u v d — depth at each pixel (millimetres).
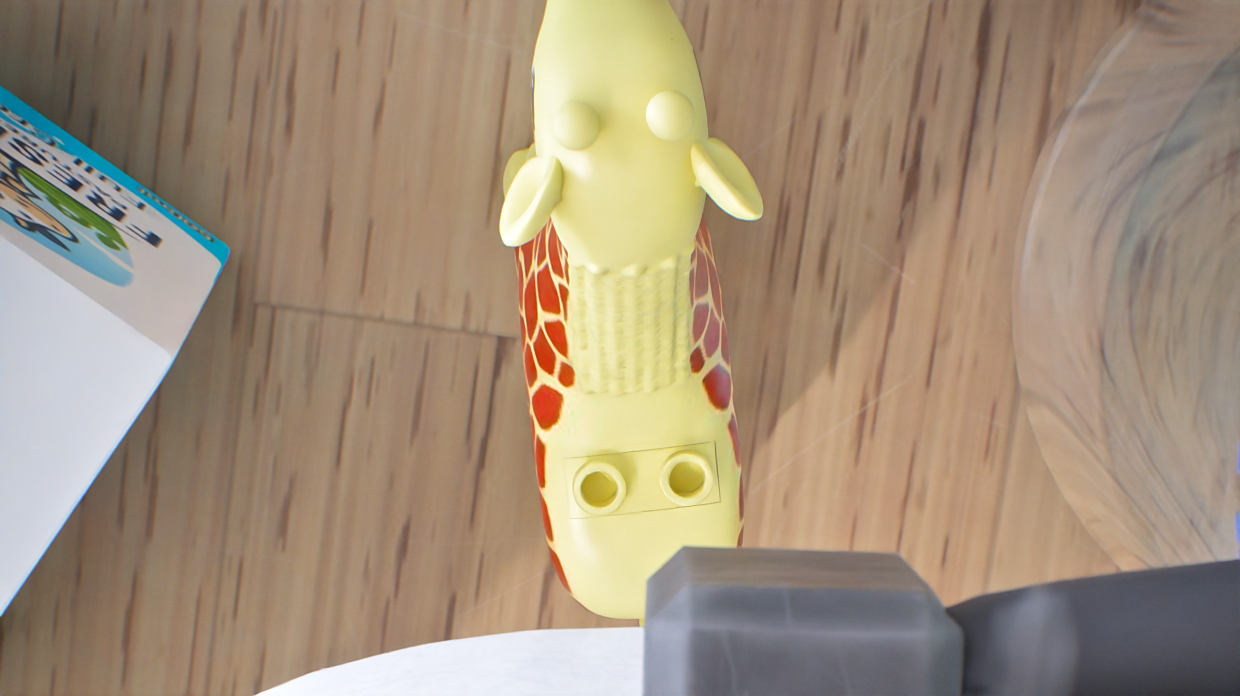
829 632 135
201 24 380
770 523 396
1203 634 137
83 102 381
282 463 391
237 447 391
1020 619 137
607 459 326
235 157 383
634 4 276
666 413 324
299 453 391
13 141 351
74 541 392
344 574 395
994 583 399
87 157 374
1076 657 137
